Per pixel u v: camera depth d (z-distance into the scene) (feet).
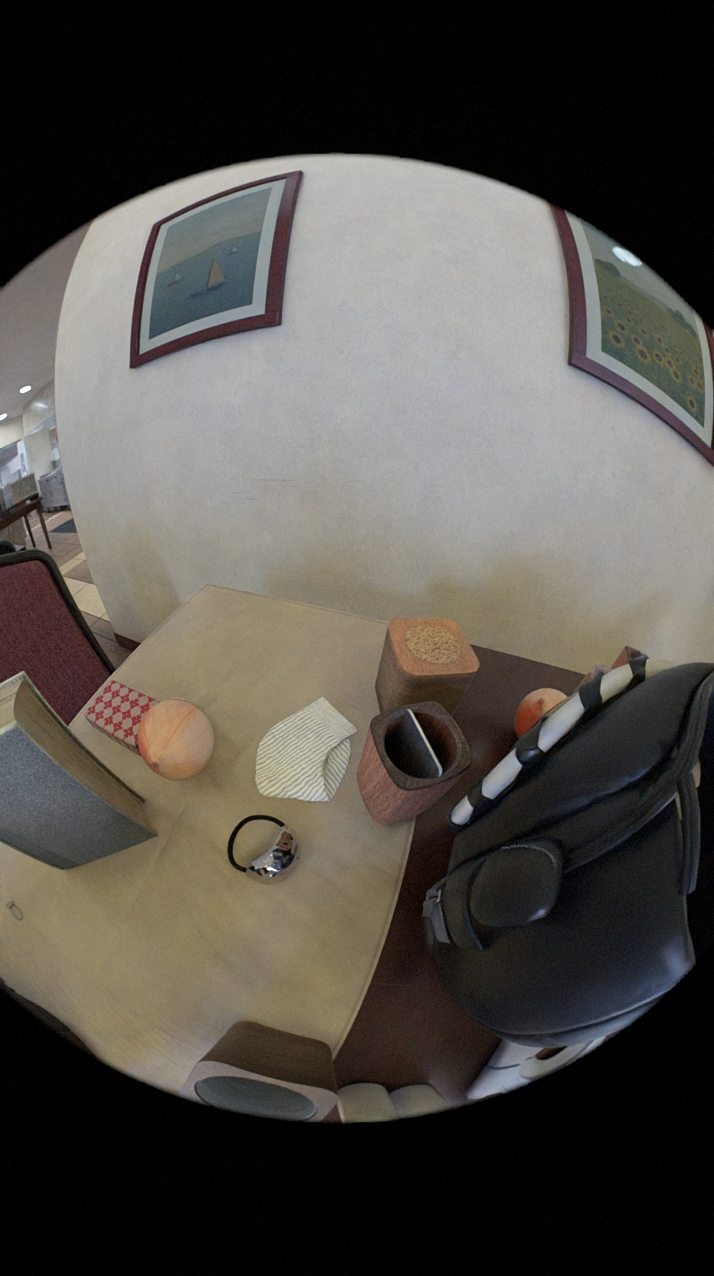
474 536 2.003
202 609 1.610
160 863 0.645
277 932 0.546
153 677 1.211
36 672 1.402
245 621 1.547
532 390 1.195
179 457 2.209
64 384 1.681
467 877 0.350
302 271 0.953
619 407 0.948
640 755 0.210
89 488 2.677
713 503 0.821
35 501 6.933
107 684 1.043
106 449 2.272
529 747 0.367
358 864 0.727
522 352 1.038
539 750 0.357
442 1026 0.264
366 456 1.876
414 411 1.575
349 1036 0.266
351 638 1.492
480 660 1.423
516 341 0.999
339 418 1.741
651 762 0.192
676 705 0.206
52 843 0.428
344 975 0.448
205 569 2.977
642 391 0.719
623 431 1.045
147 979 0.315
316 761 0.945
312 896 0.643
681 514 1.104
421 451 1.743
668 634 1.703
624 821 0.181
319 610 1.652
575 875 0.210
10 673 1.187
